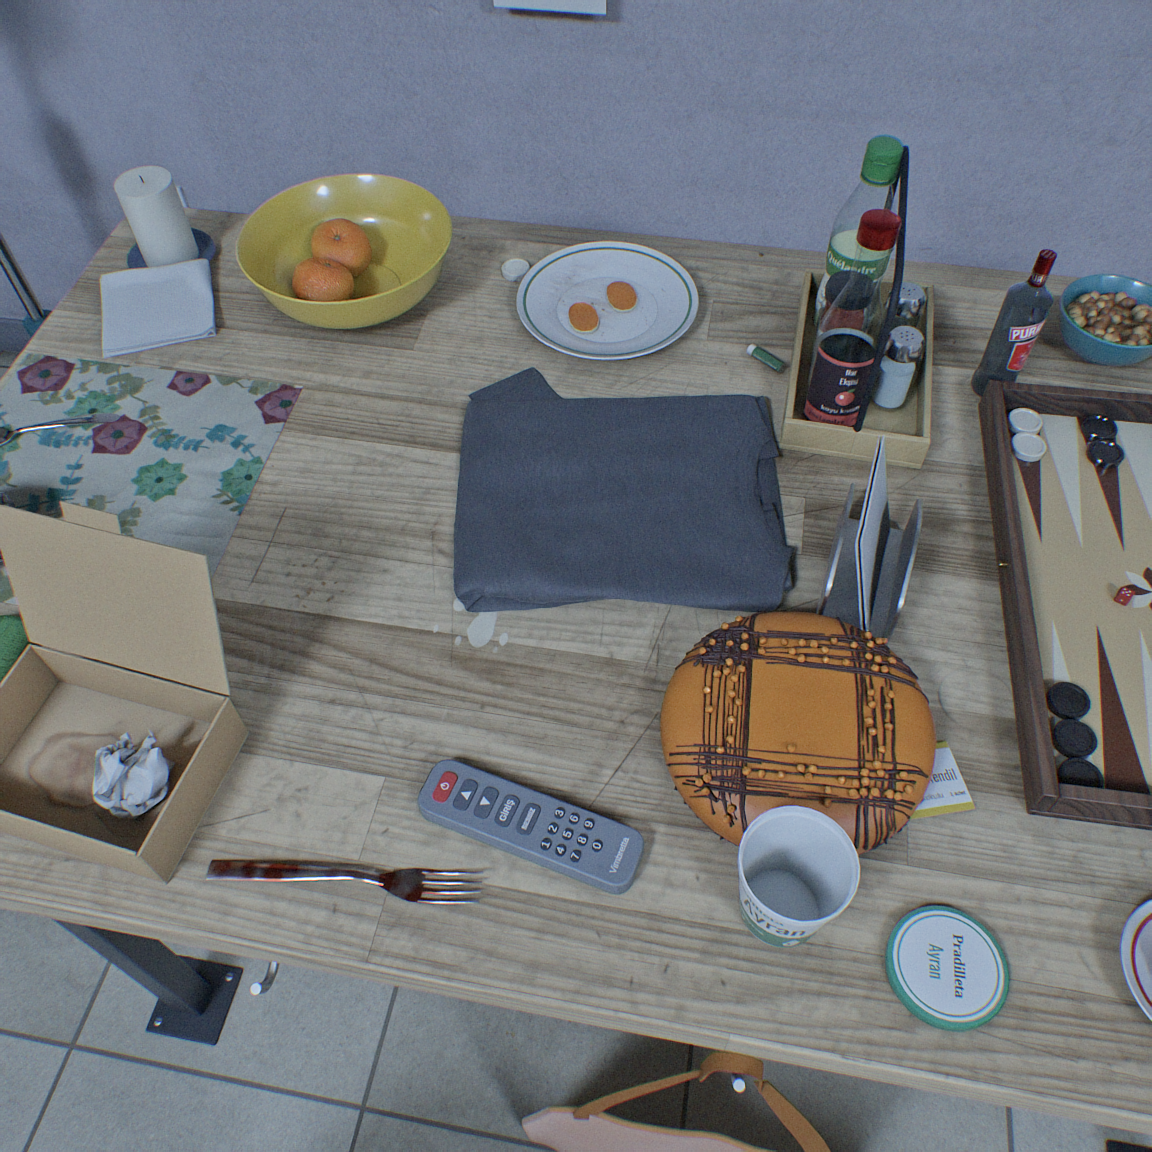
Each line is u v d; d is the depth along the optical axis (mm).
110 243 1158
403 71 1524
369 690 802
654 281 1084
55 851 727
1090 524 881
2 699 750
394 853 722
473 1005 1371
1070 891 698
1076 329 971
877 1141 1267
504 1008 1368
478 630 834
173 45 1559
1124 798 702
